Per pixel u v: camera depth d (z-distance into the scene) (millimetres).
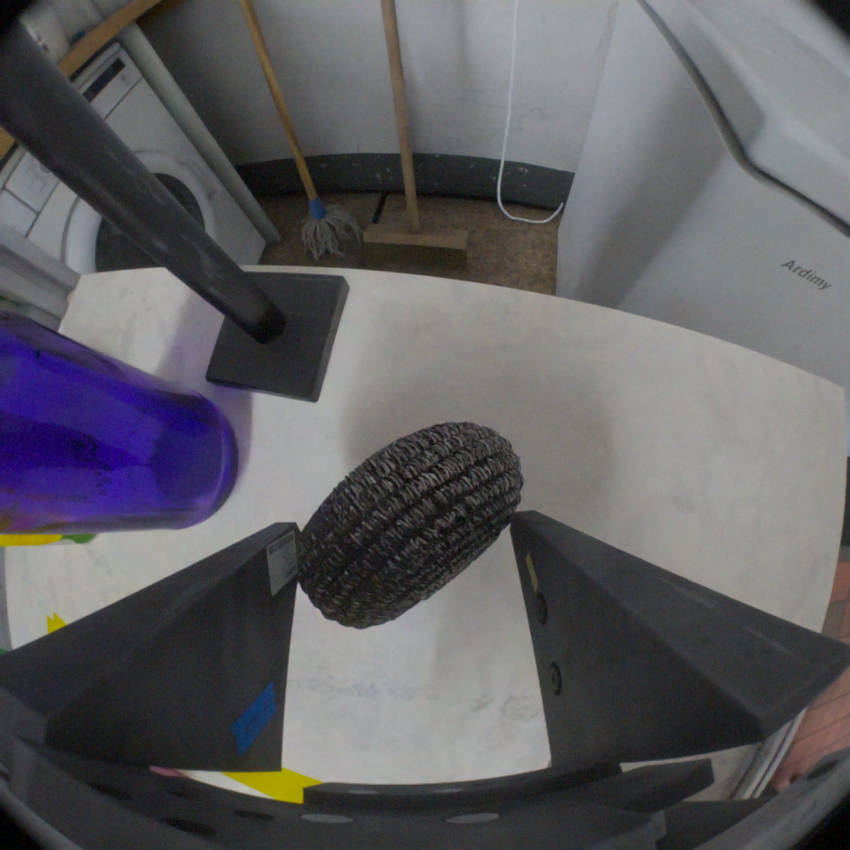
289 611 94
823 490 132
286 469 165
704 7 139
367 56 607
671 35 209
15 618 166
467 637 144
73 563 168
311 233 988
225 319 170
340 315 173
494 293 171
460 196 1085
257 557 79
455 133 835
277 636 83
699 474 145
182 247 92
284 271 185
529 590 94
